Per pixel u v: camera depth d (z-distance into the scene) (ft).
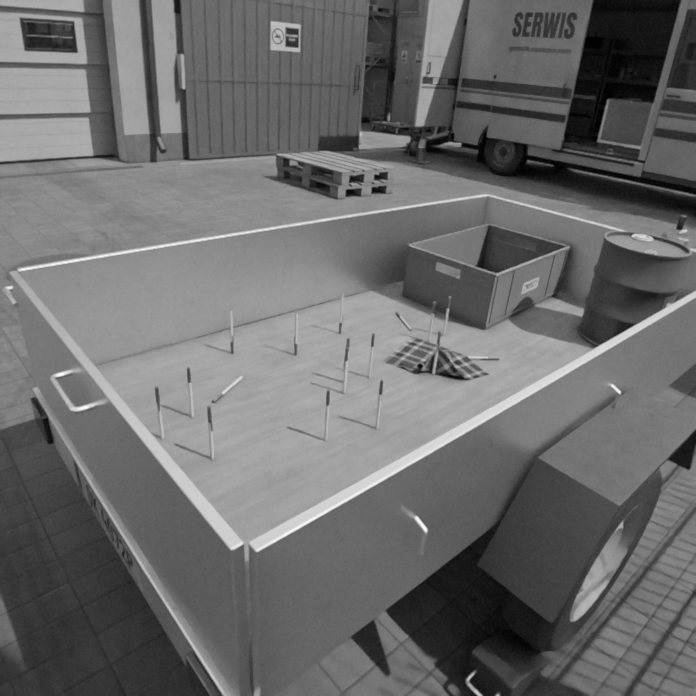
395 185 21.940
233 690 2.615
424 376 5.506
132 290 5.216
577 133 27.629
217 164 23.570
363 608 2.903
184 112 23.297
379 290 7.501
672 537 5.817
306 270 6.588
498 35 23.872
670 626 4.831
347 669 4.324
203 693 2.794
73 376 3.489
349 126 29.039
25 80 20.377
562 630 4.124
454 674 4.339
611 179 27.487
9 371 7.876
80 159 22.839
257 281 6.167
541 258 6.951
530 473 3.668
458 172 25.821
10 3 18.889
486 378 5.552
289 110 26.252
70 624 4.484
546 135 23.264
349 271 7.083
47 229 13.980
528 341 6.387
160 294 5.430
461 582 5.150
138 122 22.207
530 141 23.892
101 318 5.118
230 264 5.840
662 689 4.301
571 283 7.772
